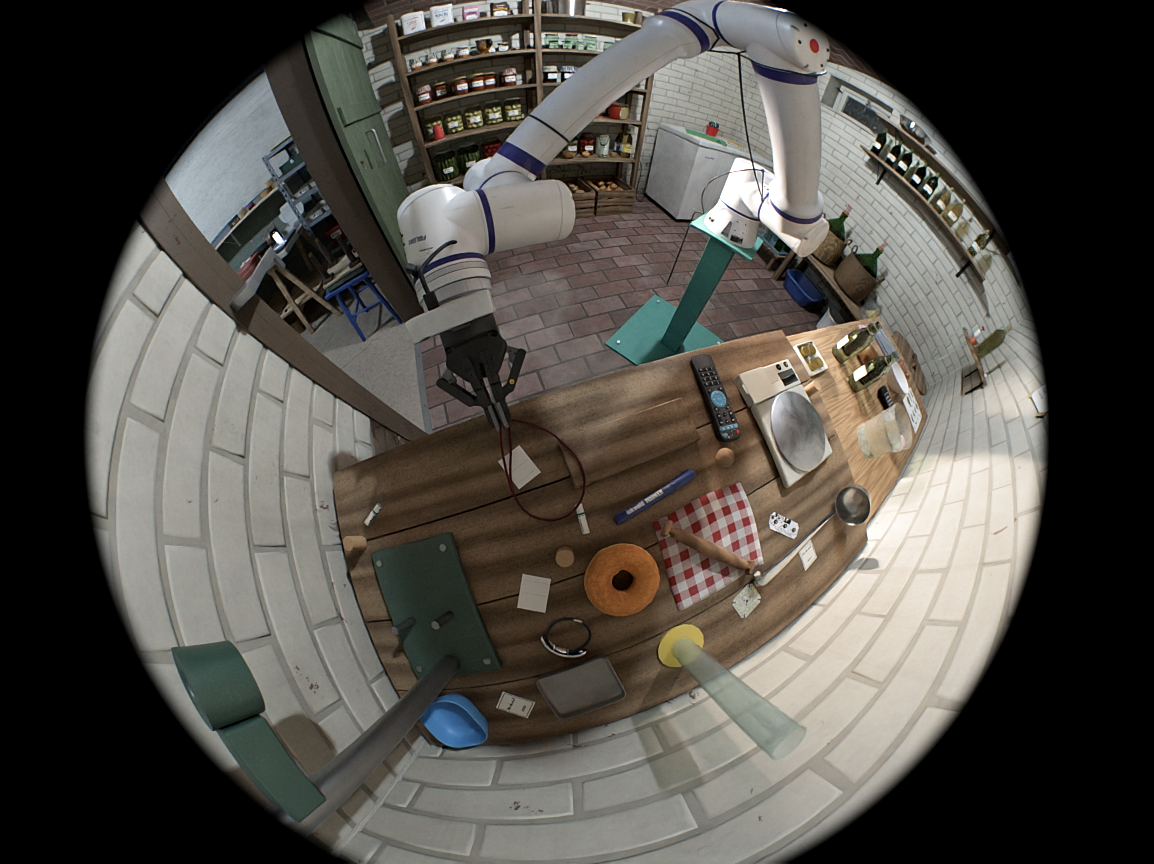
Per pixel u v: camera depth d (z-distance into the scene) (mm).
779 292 1629
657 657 311
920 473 345
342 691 194
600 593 313
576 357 1376
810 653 220
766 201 449
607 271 1583
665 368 449
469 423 417
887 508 383
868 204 618
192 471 110
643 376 444
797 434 388
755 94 650
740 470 397
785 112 122
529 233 301
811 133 132
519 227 285
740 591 338
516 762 213
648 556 331
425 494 383
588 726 272
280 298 1203
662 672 302
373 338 1434
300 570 255
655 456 390
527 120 229
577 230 1737
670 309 1476
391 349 1402
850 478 388
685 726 218
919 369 628
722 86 705
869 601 212
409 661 299
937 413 451
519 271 1578
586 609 338
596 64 137
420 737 254
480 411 1285
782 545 357
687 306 1080
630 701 287
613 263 1612
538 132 241
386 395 1311
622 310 1477
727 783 87
